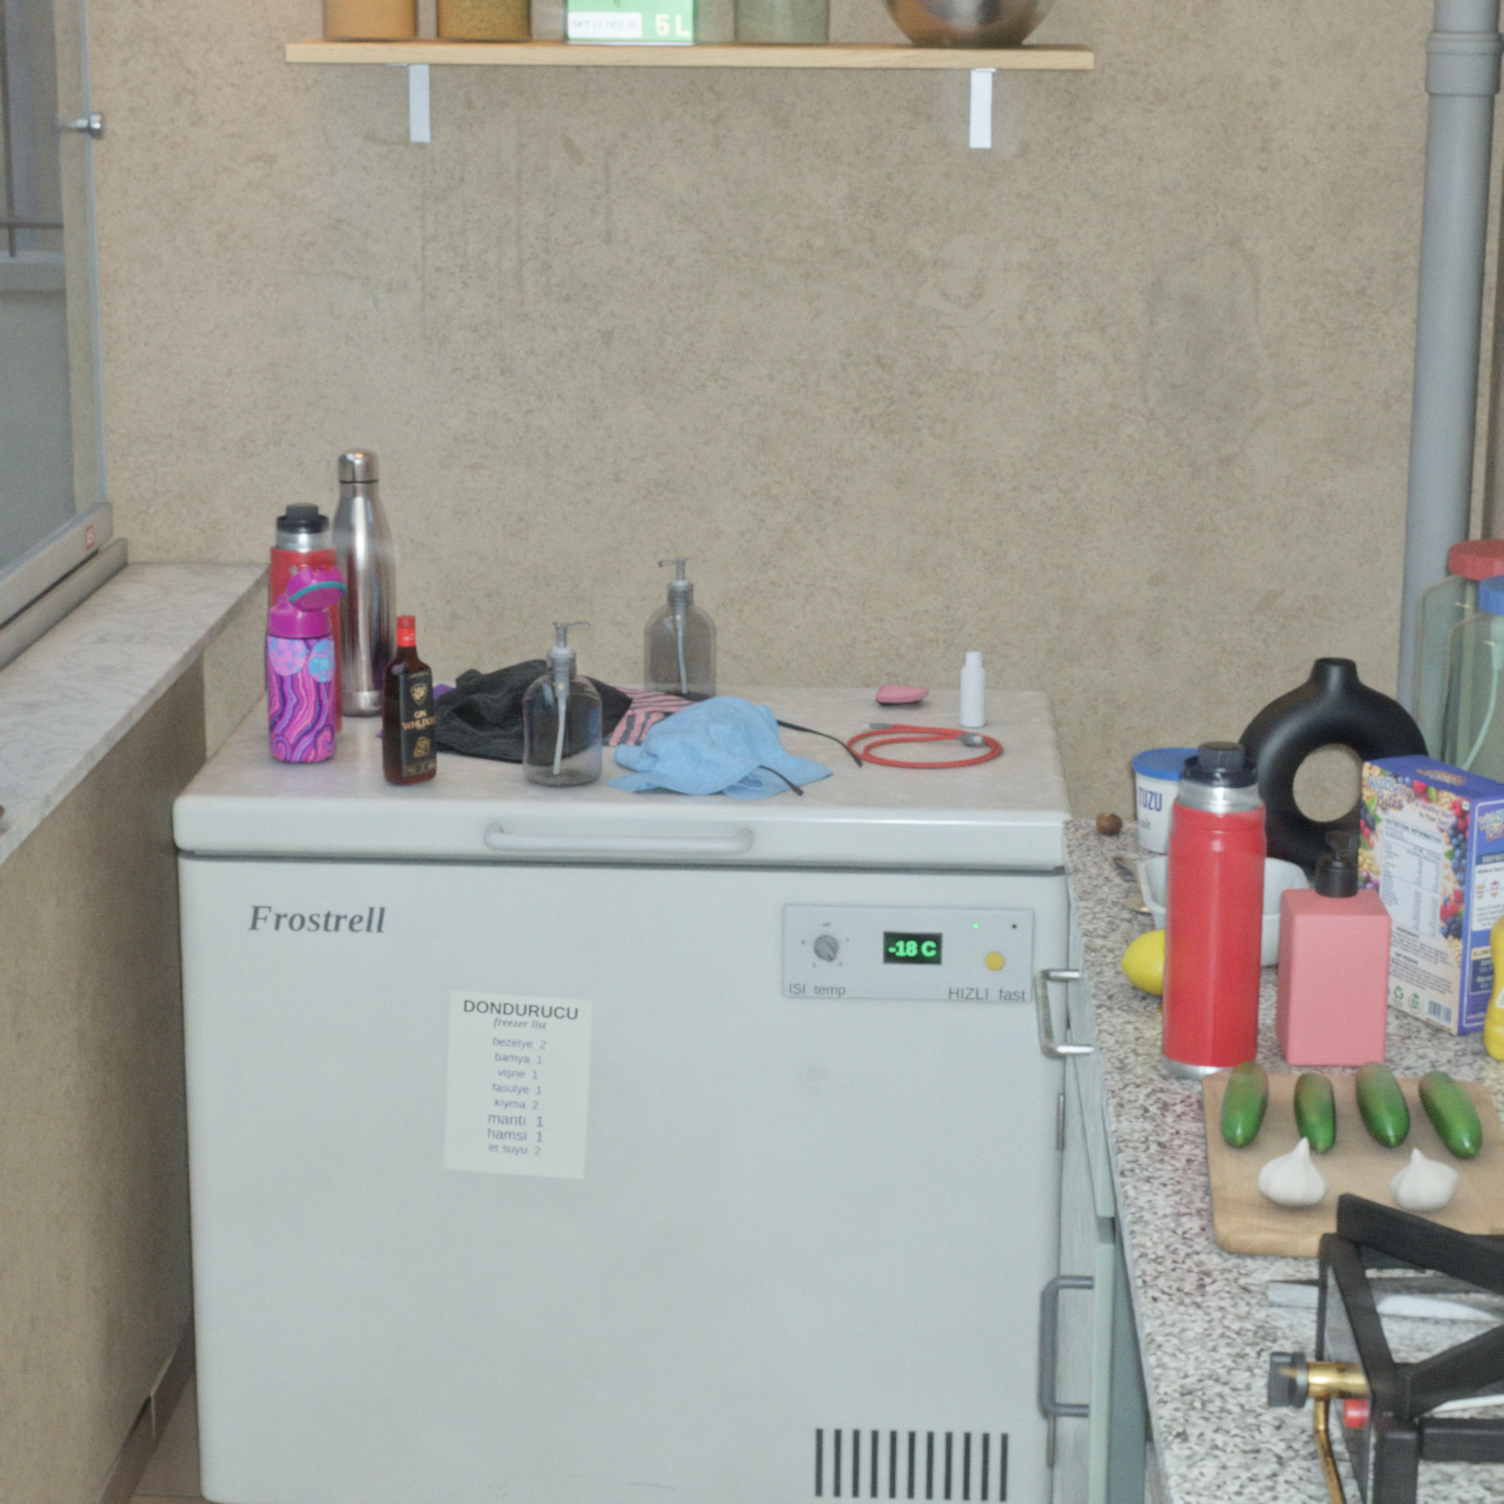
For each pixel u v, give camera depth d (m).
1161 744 4.151
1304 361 4.031
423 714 3.577
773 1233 3.624
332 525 3.851
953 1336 3.644
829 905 3.534
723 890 3.535
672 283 4.041
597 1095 3.596
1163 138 3.975
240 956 3.576
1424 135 3.961
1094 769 4.162
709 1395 3.673
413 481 4.113
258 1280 3.664
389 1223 3.641
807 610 4.130
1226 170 3.981
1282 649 4.115
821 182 4.005
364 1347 3.677
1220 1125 2.526
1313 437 4.052
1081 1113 3.200
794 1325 3.649
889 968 3.541
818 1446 3.680
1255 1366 2.147
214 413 4.104
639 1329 3.658
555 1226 3.634
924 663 4.139
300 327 4.074
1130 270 4.014
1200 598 4.105
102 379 4.082
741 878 3.531
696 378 4.067
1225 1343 2.182
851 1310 3.642
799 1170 3.606
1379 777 2.834
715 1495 3.701
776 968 3.553
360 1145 3.621
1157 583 4.103
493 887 3.545
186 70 4.006
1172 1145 2.530
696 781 3.582
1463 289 3.906
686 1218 3.625
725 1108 3.593
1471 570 3.219
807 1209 3.616
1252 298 4.015
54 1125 3.475
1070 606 4.114
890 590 4.119
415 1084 3.602
